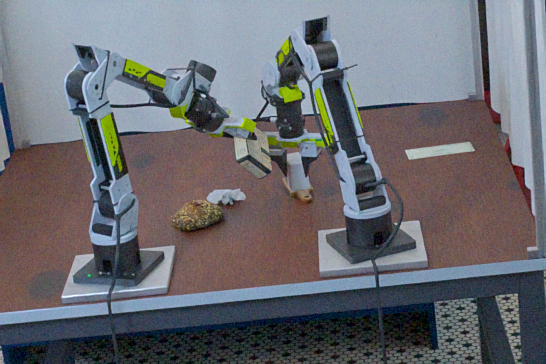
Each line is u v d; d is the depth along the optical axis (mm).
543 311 2954
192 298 2939
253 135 3239
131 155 3794
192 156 3731
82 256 3142
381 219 2964
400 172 3451
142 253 3080
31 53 3893
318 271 2969
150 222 3331
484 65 4857
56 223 3392
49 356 4007
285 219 3255
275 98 3299
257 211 3320
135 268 3008
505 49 3439
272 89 3328
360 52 3912
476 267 2913
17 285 3076
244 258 3075
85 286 2989
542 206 2870
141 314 2962
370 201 2964
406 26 3873
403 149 3600
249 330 4547
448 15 3850
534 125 2815
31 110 3944
